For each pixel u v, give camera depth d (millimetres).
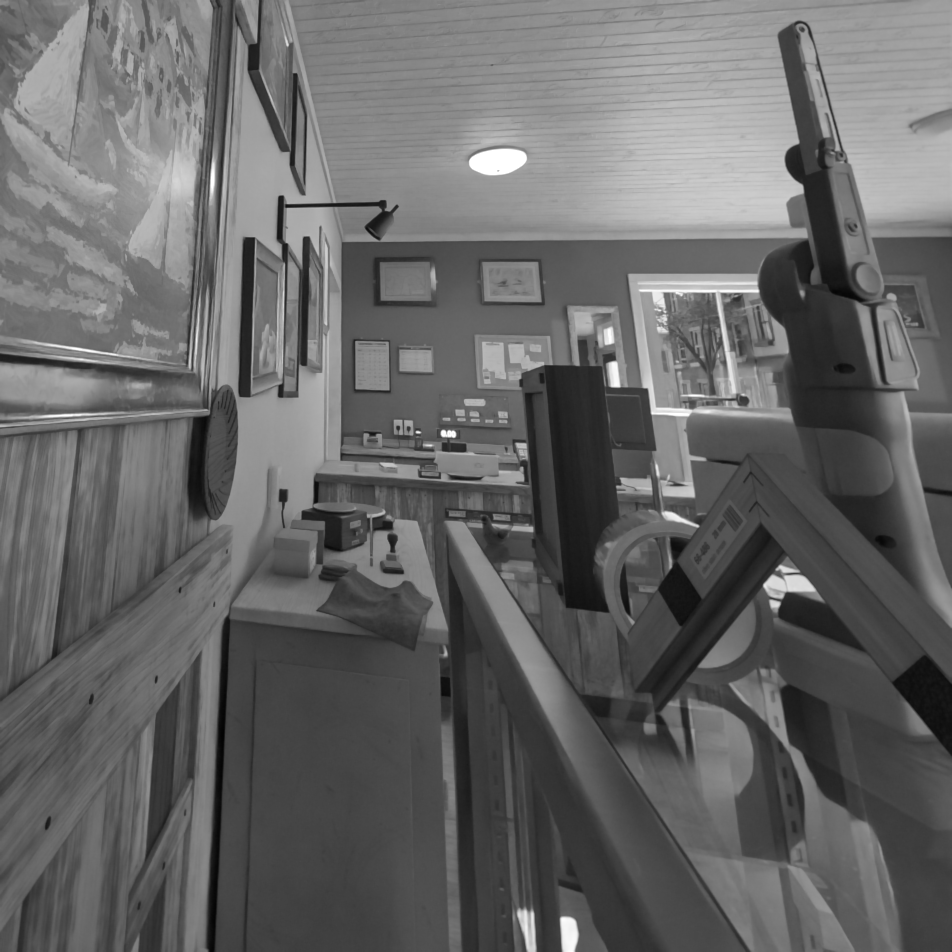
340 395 4805
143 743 763
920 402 4373
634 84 2771
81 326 560
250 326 1475
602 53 2537
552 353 4930
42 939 514
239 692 1223
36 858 465
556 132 3293
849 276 396
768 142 3309
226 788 1182
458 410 4939
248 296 1491
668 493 2749
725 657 382
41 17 500
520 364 4941
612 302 4951
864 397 380
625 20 2315
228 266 1186
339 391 4747
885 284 4605
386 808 1123
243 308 1487
